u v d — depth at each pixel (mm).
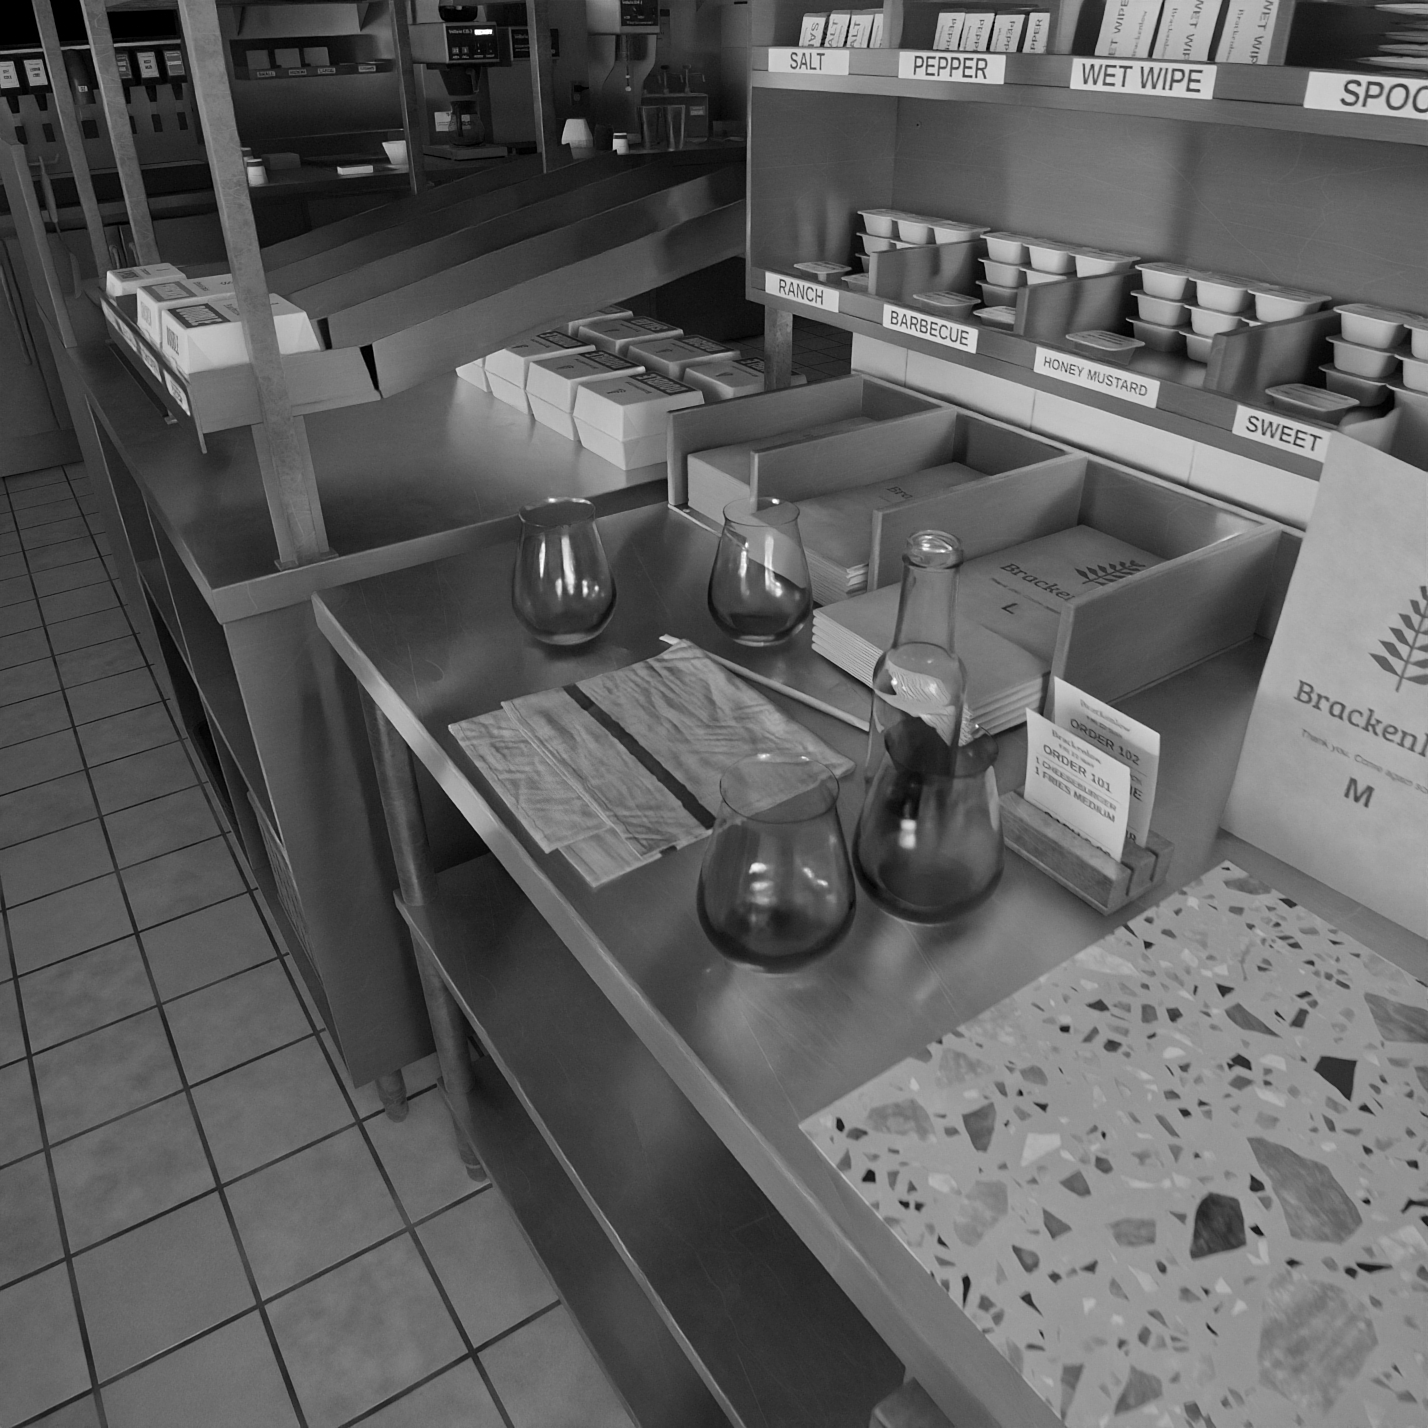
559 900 692
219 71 877
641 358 1515
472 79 4387
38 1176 1522
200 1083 1669
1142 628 856
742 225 1237
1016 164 1076
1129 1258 482
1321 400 758
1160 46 759
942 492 975
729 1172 950
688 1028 602
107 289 1386
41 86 3522
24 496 3800
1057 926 667
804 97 1111
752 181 1122
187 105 3945
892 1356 813
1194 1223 496
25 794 2302
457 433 1464
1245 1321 456
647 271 1197
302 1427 1244
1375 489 591
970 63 848
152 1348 1318
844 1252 495
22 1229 1450
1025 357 899
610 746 826
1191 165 925
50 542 3448
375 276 1316
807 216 1178
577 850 729
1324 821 683
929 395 1291
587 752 820
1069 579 985
